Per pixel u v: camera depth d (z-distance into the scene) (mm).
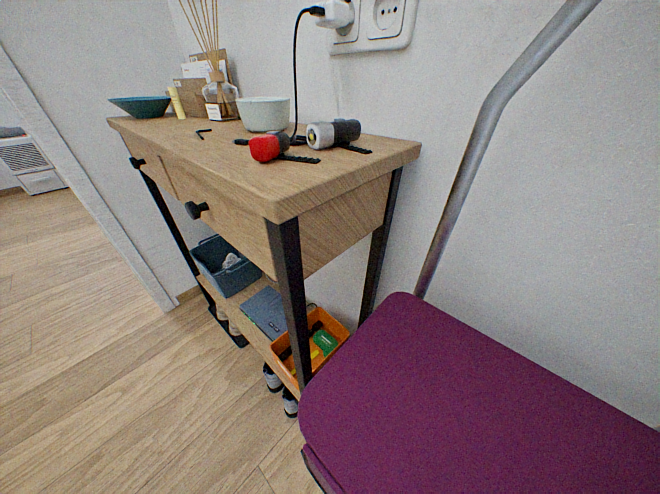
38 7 498
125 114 676
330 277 709
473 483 178
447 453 193
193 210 319
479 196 322
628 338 278
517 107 255
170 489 588
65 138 610
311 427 208
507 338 391
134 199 781
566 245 280
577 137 234
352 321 740
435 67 290
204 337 941
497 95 180
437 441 199
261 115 362
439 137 323
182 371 831
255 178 211
